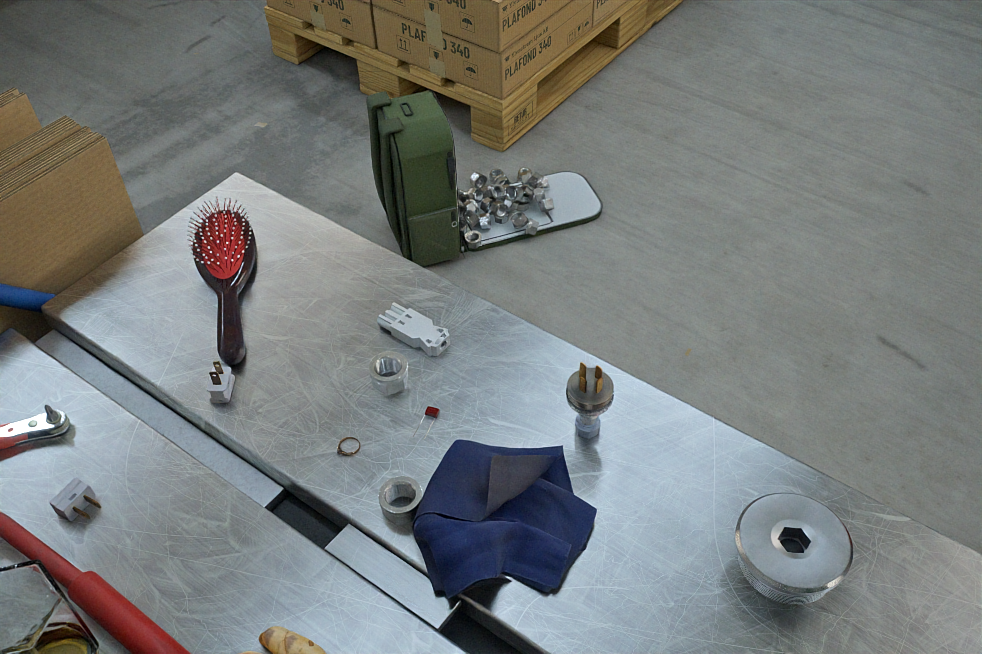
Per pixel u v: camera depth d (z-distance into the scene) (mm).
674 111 2509
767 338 1966
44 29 2878
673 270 2108
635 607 756
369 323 972
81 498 824
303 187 2338
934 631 736
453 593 749
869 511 809
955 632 735
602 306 2040
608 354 1948
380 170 2075
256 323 976
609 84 2601
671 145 2411
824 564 737
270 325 973
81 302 1003
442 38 2304
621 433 871
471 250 2163
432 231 2053
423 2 2270
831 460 1760
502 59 2234
